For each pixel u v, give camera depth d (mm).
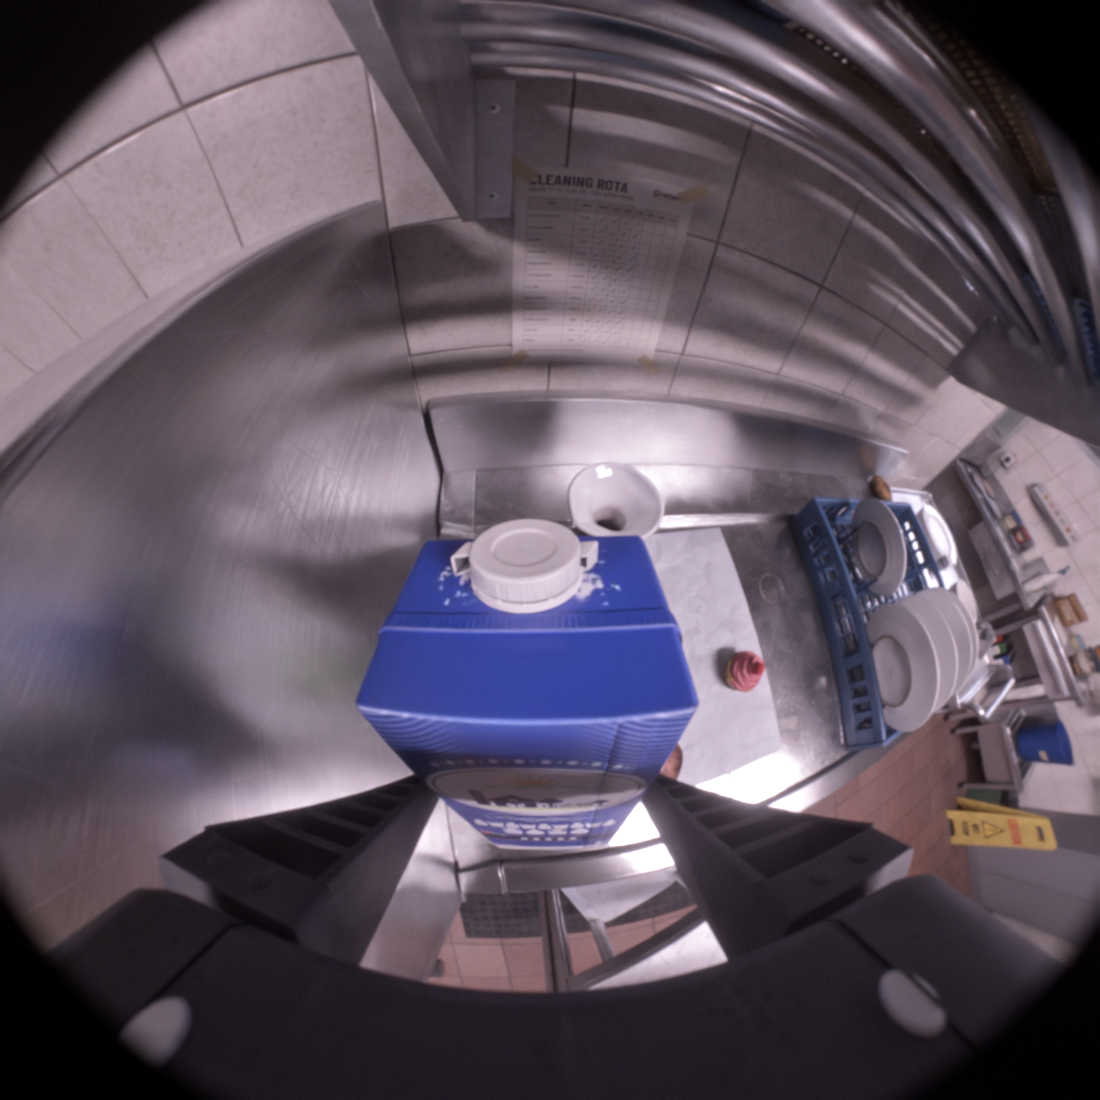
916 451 658
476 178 207
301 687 152
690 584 566
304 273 123
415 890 197
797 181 179
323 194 171
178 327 53
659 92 120
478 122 145
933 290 238
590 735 67
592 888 734
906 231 178
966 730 989
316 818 54
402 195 207
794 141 126
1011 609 759
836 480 717
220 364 83
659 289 365
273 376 126
